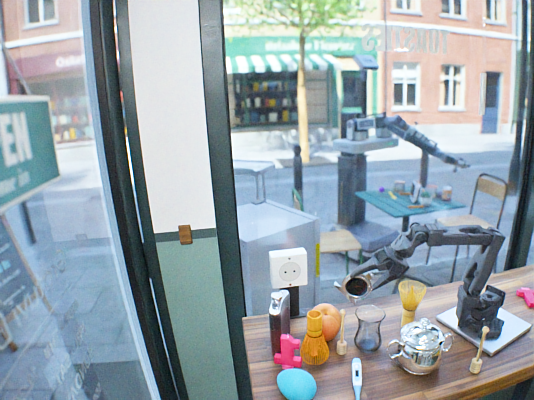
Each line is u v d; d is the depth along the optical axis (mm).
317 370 659
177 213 805
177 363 930
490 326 702
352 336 754
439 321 777
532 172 994
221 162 810
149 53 695
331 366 667
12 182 287
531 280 903
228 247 874
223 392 984
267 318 837
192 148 770
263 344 743
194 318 893
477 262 673
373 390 597
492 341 671
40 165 344
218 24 721
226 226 857
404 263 695
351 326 790
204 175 792
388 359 673
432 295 887
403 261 702
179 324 890
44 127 356
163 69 710
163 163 767
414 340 612
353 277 714
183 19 687
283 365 665
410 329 633
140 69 701
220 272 868
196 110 748
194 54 713
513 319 731
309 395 557
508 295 846
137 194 779
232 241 871
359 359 666
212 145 795
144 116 730
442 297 873
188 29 695
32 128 328
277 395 600
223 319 909
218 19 718
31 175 323
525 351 638
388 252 690
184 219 812
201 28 717
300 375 575
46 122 361
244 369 995
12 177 287
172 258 834
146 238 813
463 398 575
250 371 664
